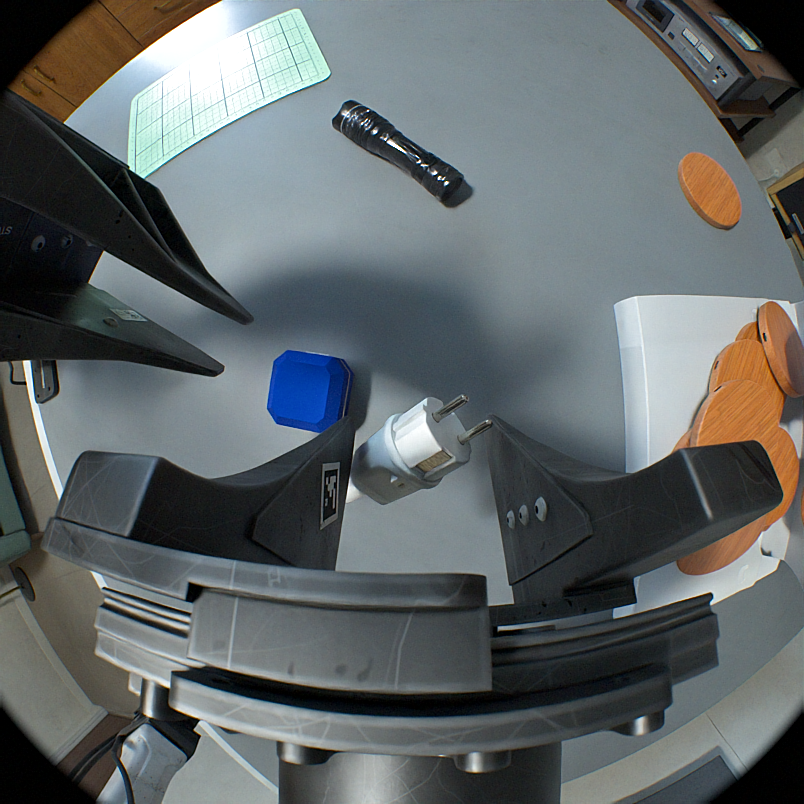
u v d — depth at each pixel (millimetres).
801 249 337
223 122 302
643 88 263
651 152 271
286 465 90
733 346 218
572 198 284
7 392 1224
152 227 90
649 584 254
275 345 311
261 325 312
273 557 71
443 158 291
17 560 1306
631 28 253
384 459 135
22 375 1200
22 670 978
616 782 462
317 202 302
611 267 285
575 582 64
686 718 296
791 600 274
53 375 331
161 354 100
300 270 306
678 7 345
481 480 303
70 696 1218
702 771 318
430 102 288
